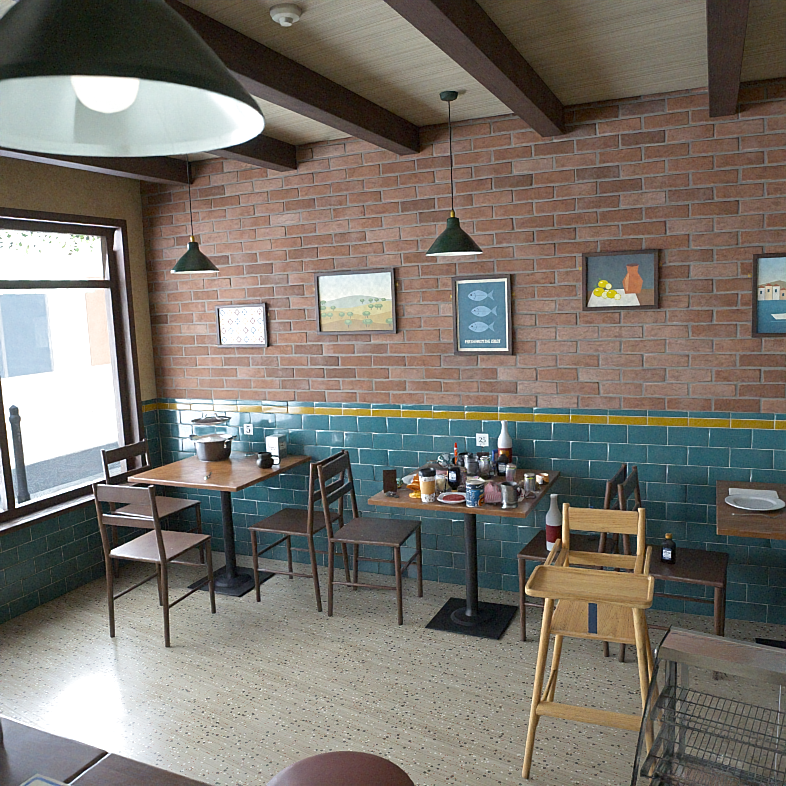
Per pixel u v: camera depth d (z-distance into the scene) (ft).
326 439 14.765
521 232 12.518
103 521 11.986
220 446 14.709
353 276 13.963
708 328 11.469
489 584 13.689
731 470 11.612
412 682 10.442
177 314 15.953
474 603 12.326
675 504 12.056
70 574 14.318
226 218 15.068
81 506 14.328
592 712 7.887
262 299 14.953
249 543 15.986
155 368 16.440
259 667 11.052
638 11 7.895
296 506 15.312
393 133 11.983
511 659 10.981
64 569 14.182
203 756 8.852
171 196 15.594
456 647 11.446
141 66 1.657
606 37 8.708
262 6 7.390
